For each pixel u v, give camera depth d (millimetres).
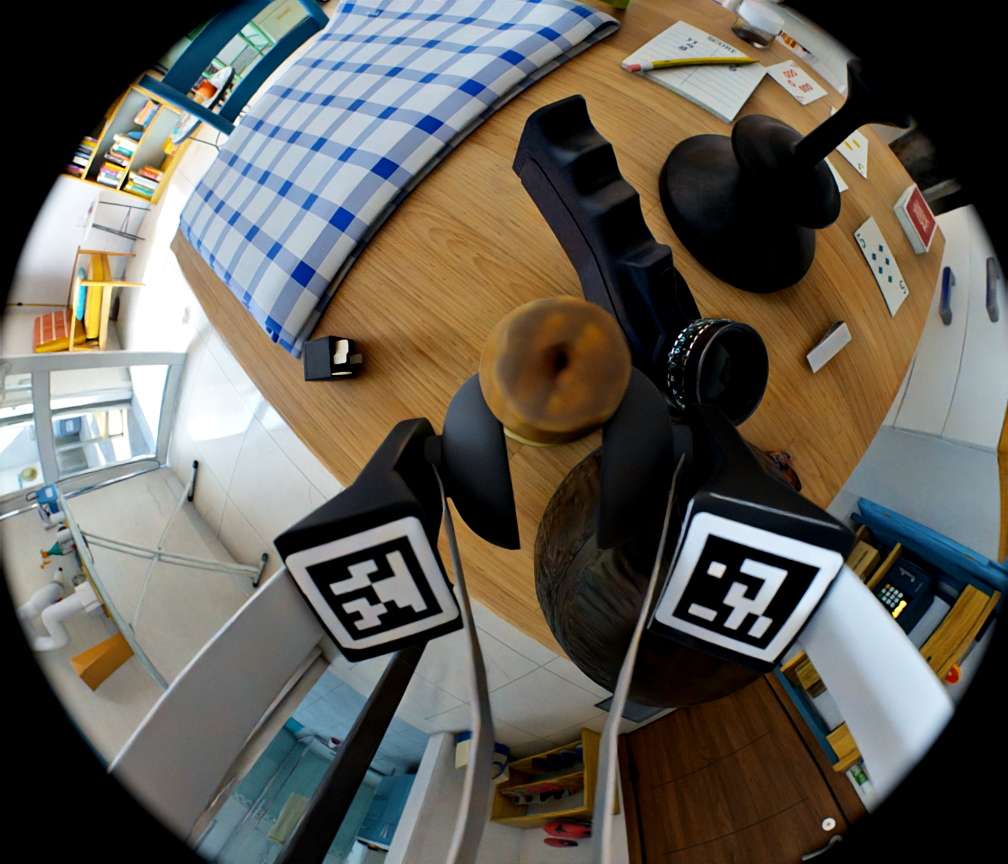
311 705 1610
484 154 153
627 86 123
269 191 160
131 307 1135
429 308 180
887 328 127
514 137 147
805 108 89
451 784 1046
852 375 145
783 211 86
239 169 157
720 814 450
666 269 89
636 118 131
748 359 98
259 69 187
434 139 143
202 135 790
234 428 1116
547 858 641
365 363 192
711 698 64
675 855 378
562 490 120
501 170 155
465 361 184
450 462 50
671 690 64
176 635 737
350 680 1384
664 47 98
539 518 198
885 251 109
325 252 165
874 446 430
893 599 456
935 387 224
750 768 554
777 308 149
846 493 817
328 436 207
